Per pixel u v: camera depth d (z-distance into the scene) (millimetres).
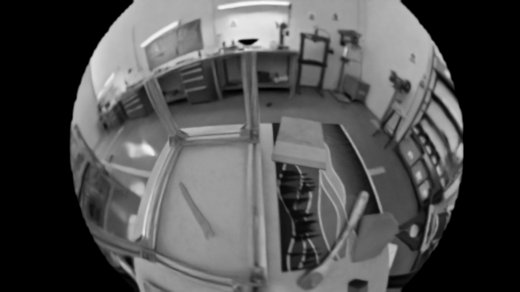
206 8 1084
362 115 1900
